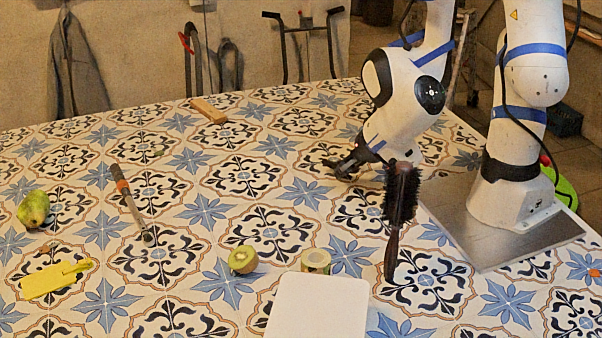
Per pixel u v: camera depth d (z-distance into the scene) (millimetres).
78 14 1761
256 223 999
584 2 2694
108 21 1828
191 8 1925
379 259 913
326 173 1160
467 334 754
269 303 816
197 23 1968
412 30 5181
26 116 1885
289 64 2215
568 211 1041
